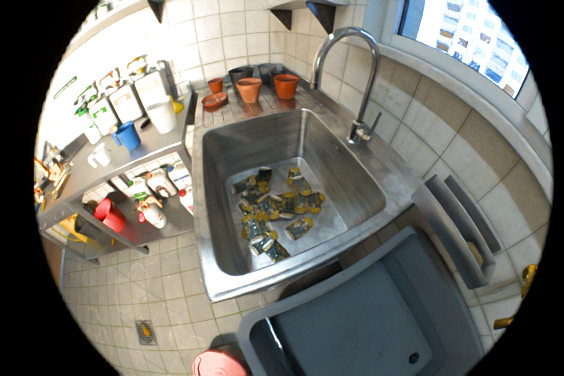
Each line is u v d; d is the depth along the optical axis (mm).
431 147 326
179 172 1045
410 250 415
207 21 582
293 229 632
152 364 404
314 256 311
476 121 193
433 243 365
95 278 658
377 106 455
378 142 486
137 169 1008
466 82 221
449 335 222
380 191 432
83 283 549
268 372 186
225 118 629
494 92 159
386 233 574
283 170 826
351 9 350
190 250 1081
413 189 401
